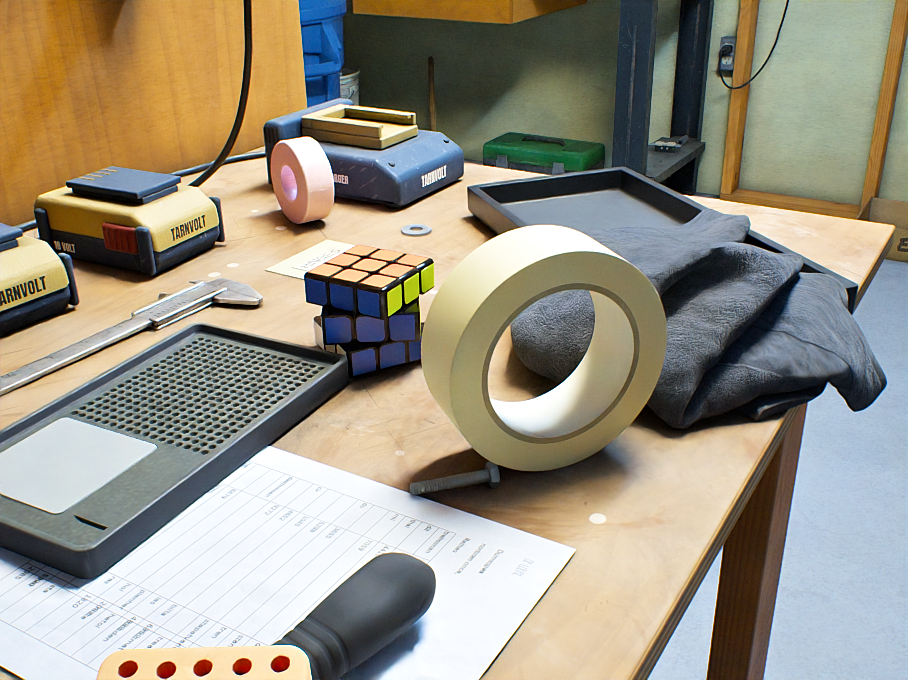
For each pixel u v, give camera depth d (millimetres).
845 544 1692
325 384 537
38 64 809
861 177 3220
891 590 1584
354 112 927
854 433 2021
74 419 506
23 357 600
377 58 4029
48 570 412
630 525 437
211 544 426
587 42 3532
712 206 844
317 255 746
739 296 520
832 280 603
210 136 993
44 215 737
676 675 1424
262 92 1045
